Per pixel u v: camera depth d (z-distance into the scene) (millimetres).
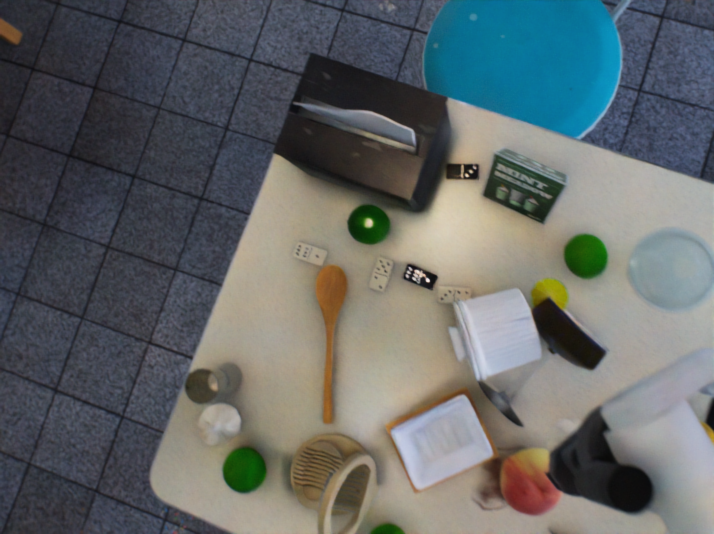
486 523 898
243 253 983
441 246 949
